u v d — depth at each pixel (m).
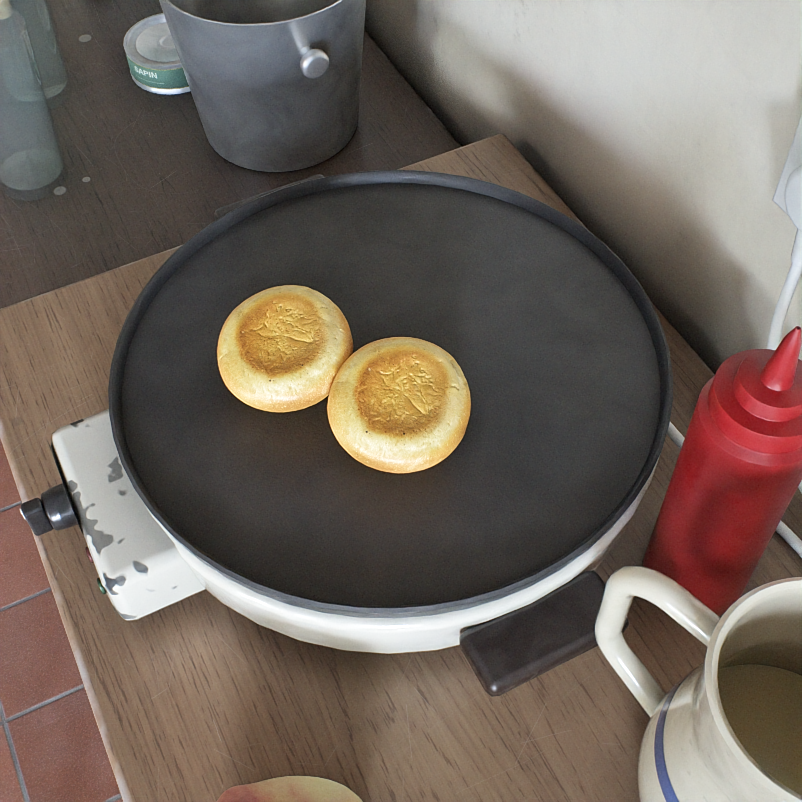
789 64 0.534
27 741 1.410
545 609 0.520
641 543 0.602
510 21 0.777
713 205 0.636
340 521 0.531
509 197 0.666
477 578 0.511
